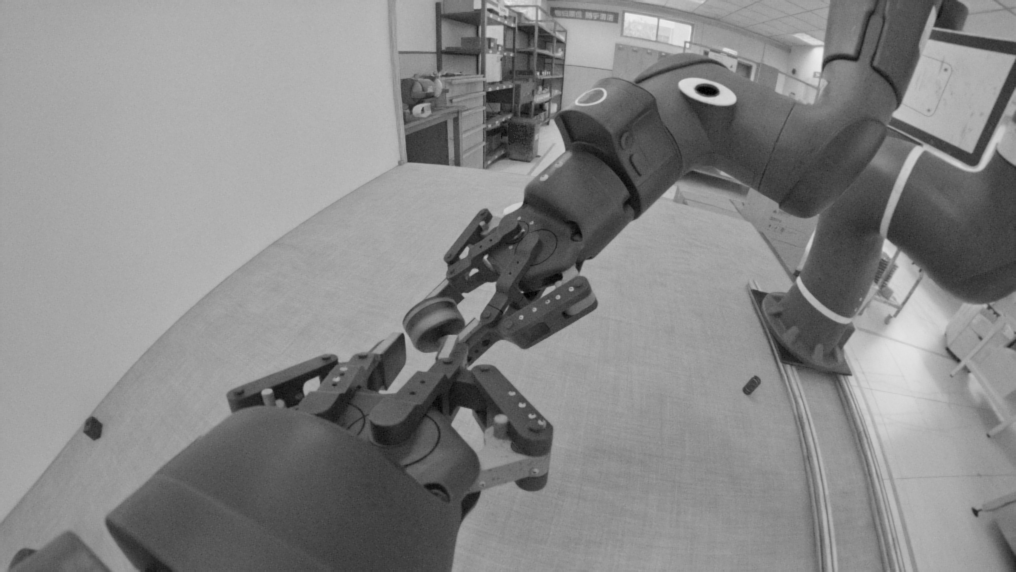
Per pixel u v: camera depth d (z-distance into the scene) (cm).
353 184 92.6
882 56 7.3
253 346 42.5
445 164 229.7
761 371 40.0
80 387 22.7
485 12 209.0
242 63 44.3
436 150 224.7
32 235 13.9
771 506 23.6
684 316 50.5
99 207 25.3
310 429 5.4
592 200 19.4
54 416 16.7
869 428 81.2
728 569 19.3
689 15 436.7
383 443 8.5
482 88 247.9
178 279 44.5
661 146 19.3
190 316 46.4
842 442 27.0
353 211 80.9
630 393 38.8
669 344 45.5
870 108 9.6
